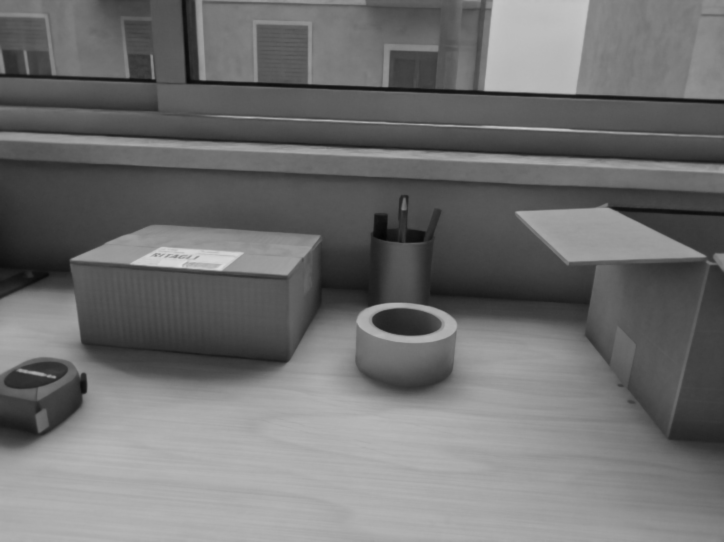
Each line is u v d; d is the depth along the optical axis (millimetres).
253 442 434
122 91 913
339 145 869
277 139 873
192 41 866
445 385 535
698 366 438
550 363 590
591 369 580
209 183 780
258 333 560
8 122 900
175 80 864
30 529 340
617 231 508
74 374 464
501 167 717
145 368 545
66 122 892
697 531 359
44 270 842
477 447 439
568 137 836
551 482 401
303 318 624
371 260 697
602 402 515
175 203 793
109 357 565
